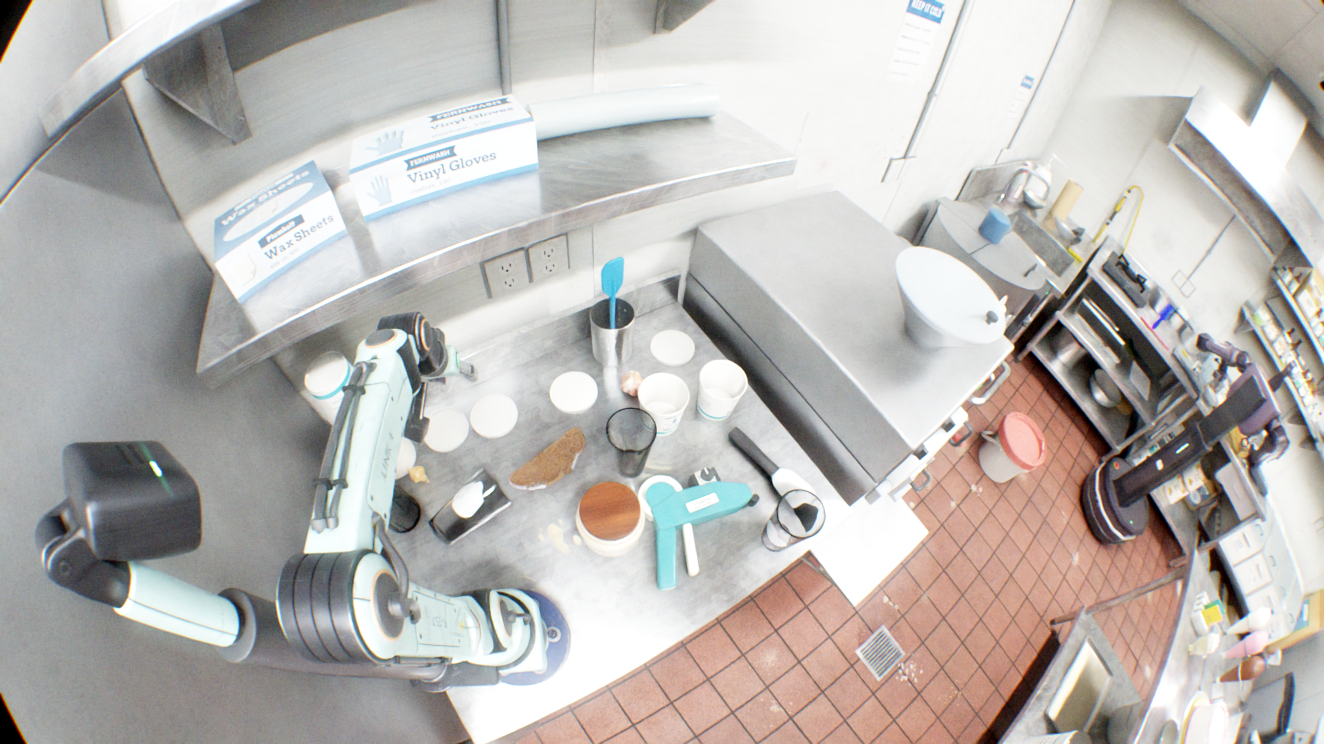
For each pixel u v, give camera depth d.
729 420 0.982
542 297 0.936
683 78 0.707
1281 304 0.923
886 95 1.025
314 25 0.313
